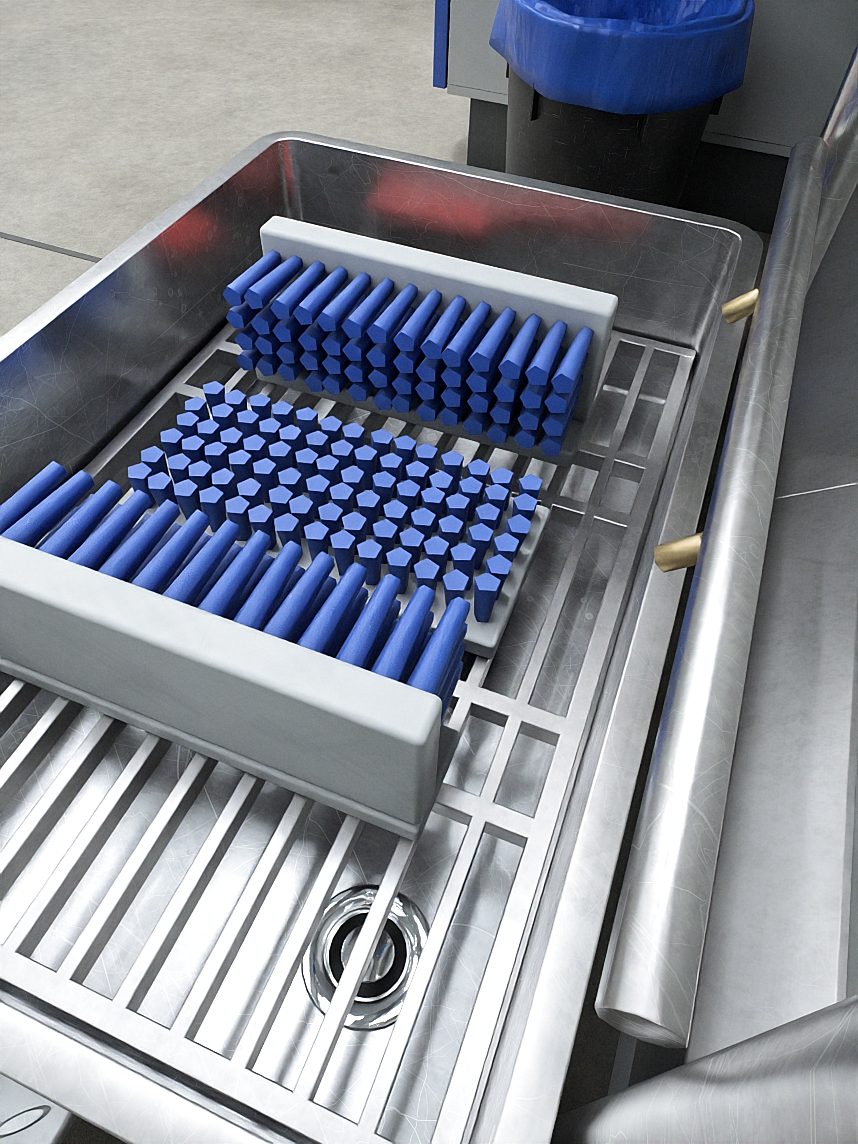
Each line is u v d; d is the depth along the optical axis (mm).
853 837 359
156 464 490
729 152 964
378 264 531
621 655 381
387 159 638
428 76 1329
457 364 494
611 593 488
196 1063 325
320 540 452
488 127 1051
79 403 528
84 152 1111
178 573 391
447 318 507
